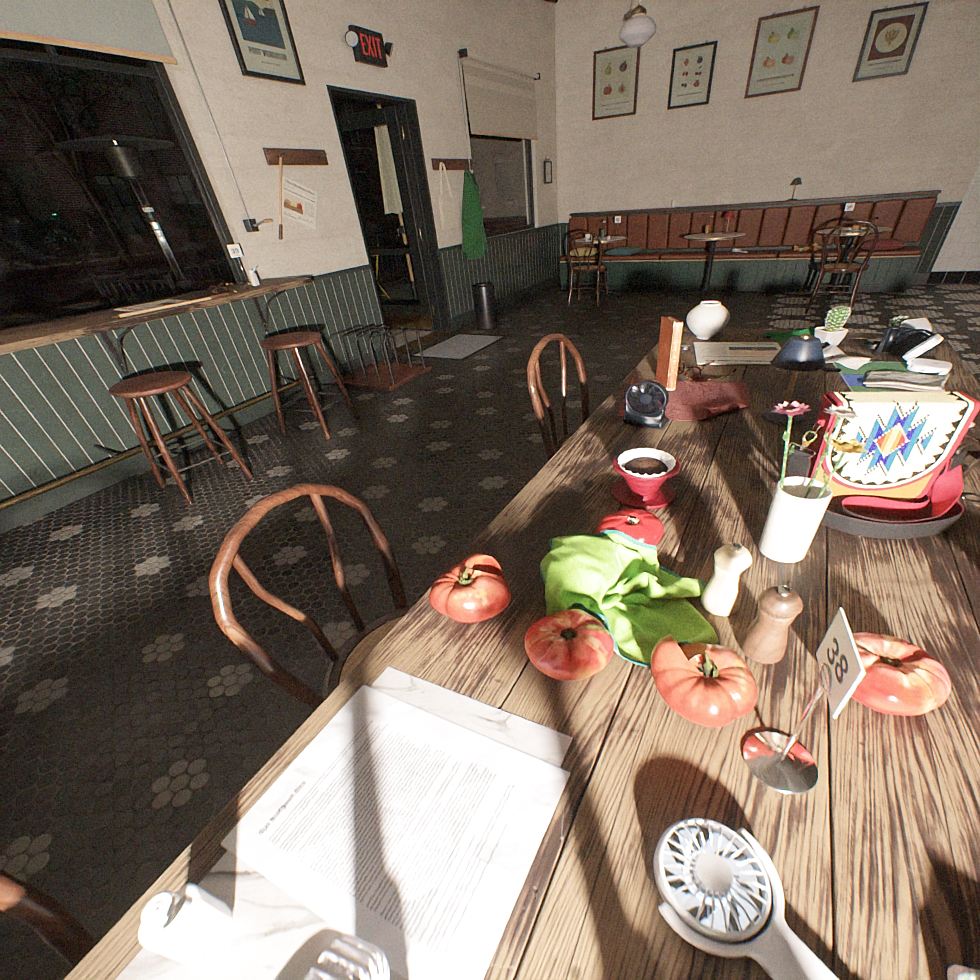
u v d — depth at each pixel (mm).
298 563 2000
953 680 603
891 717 568
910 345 1571
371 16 3498
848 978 390
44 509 2479
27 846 1155
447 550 2007
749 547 845
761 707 590
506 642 705
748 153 5543
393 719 610
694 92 5428
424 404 3427
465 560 757
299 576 1929
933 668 553
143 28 2386
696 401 1405
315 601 1800
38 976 946
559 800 516
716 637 670
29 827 1191
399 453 2798
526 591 793
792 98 5147
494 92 4878
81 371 2484
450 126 4467
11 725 1439
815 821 484
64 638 1725
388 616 1139
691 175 5879
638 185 6167
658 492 1009
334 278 3725
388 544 1097
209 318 2979
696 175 5858
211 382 3082
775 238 5756
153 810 1202
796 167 5443
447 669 672
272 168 3111
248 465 2804
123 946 440
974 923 412
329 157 3450
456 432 2988
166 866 1097
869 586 746
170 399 2890
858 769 522
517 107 5280
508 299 6107
